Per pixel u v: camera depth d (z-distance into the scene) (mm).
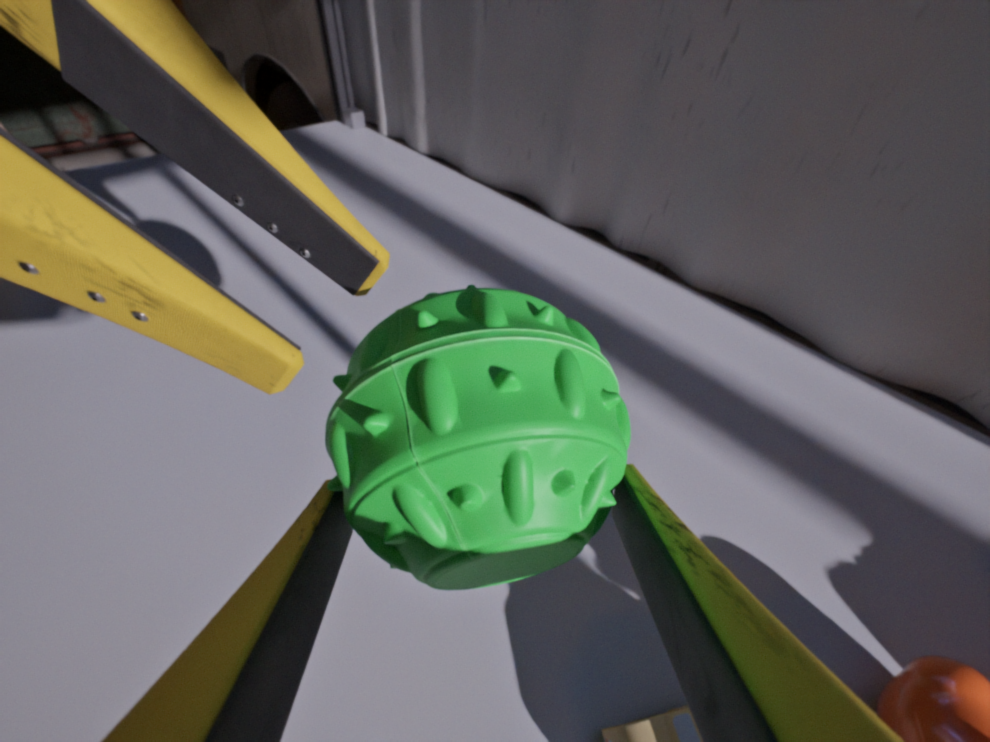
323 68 1078
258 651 65
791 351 438
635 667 234
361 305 431
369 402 81
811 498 318
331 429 87
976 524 315
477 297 89
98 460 292
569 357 83
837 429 369
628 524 101
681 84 418
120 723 55
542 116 552
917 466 348
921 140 329
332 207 95
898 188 351
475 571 85
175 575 247
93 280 67
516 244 541
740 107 399
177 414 322
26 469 283
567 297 470
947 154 322
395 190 618
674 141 453
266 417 327
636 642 243
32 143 2077
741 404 380
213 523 269
